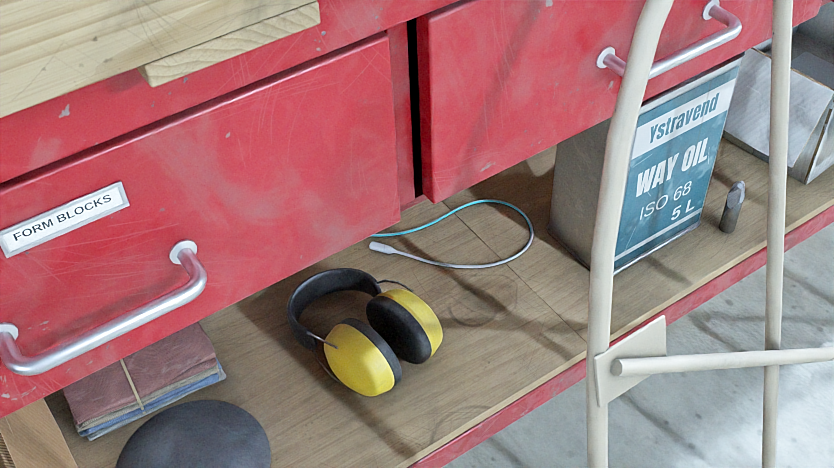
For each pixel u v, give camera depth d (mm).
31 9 409
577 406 1346
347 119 623
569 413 1338
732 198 1152
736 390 1357
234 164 590
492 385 1034
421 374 1047
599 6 705
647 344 698
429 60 637
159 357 1020
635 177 1030
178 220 591
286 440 992
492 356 1062
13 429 817
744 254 1165
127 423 1011
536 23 675
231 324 1106
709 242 1177
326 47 575
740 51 863
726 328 1438
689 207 1150
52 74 433
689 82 977
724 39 757
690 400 1347
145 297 614
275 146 601
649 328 691
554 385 1065
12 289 548
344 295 1133
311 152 622
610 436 1309
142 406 1006
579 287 1131
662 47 786
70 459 891
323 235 680
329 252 695
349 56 591
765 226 1194
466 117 693
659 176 1060
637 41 579
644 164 1024
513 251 1176
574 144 1061
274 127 590
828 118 1167
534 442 1306
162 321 637
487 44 659
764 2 836
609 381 690
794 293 1483
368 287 1105
